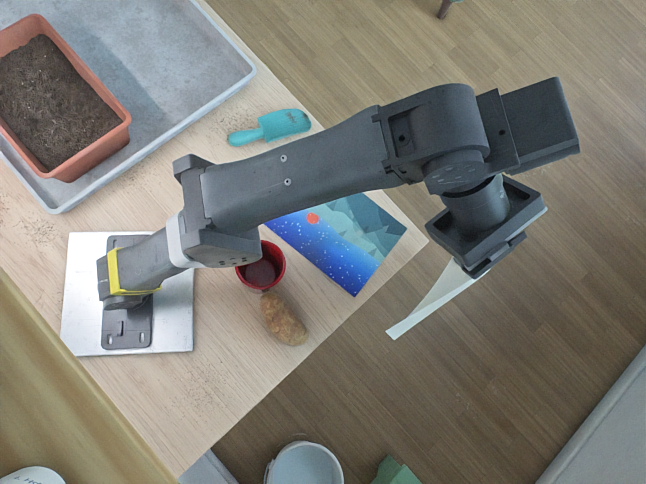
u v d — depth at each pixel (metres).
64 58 0.816
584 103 1.936
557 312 1.699
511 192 0.503
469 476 1.520
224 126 0.890
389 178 0.370
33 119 0.786
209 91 0.901
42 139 0.772
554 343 1.669
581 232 1.790
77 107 0.812
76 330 0.759
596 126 1.917
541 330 1.674
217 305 0.809
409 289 1.643
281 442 1.467
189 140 0.874
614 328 1.714
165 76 0.896
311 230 0.863
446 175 0.363
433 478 1.503
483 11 1.978
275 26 1.821
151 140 0.862
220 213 0.409
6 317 0.330
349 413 1.516
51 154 0.770
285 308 0.768
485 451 1.546
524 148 0.383
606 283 1.753
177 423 0.757
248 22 1.809
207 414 0.766
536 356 1.648
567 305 1.711
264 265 0.829
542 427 1.591
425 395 1.563
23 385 0.321
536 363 1.642
